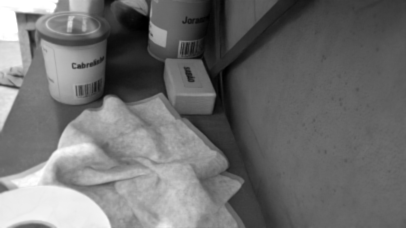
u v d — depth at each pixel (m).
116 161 0.382
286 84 0.387
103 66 0.496
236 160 0.453
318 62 0.325
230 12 0.594
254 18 0.485
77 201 0.247
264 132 0.442
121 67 0.599
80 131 0.394
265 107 0.441
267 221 0.427
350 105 0.278
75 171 0.361
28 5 0.997
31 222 0.229
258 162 0.459
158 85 0.570
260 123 0.456
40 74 0.547
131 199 0.355
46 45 0.449
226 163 0.426
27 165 0.396
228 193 0.388
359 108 0.268
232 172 0.434
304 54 0.350
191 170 0.360
